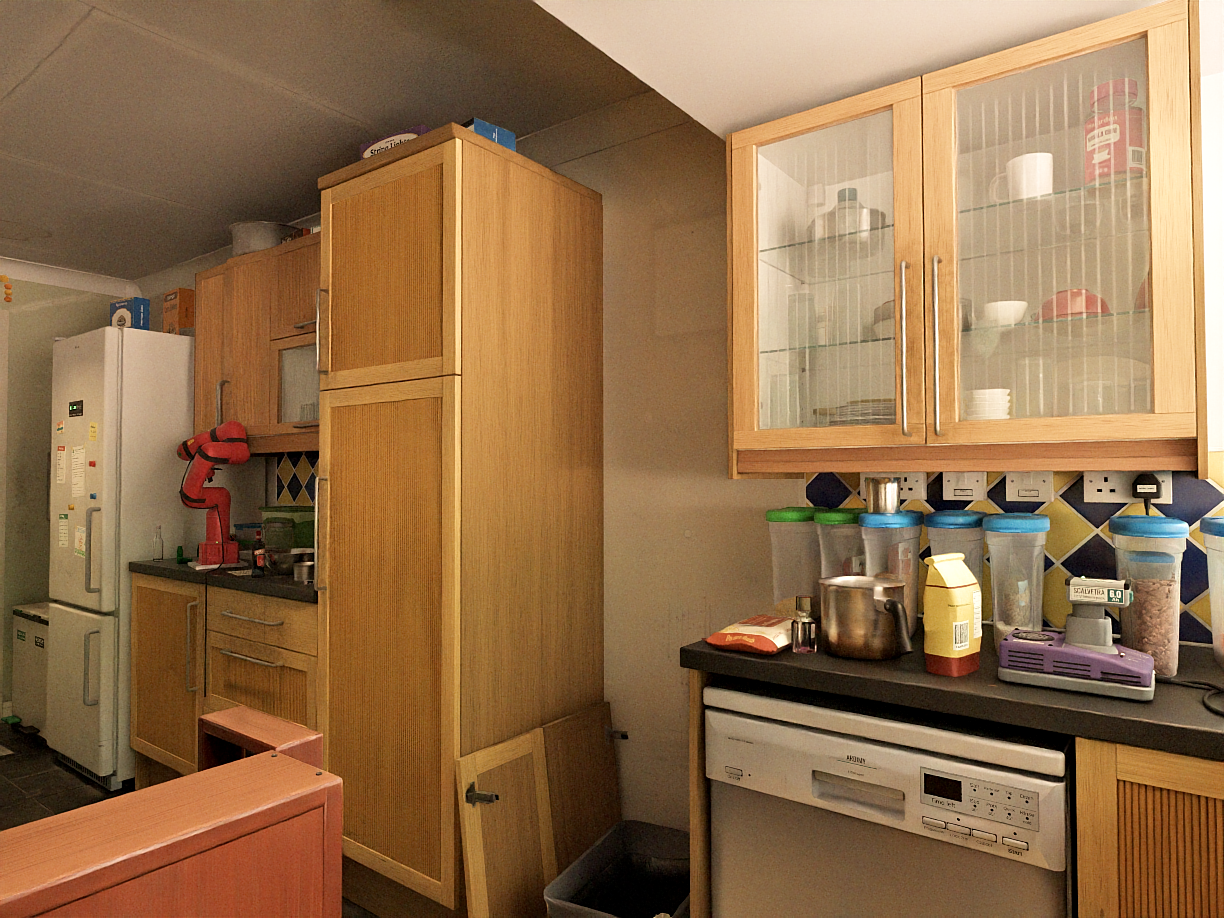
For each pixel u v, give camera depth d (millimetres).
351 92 2211
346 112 2332
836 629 1396
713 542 2144
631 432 2321
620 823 2040
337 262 2225
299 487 3397
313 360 2943
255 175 2817
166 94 2221
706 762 1452
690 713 1479
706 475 2162
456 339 1907
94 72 2100
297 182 2885
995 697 1148
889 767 1237
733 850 1419
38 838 309
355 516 2149
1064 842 1103
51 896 276
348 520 2169
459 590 1902
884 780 1241
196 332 3173
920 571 1801
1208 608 1478
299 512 2973
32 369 4005
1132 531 1266
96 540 3034
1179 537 1235
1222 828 999
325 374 2230
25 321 3984
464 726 1906
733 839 1419
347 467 2177
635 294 2321
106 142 2538
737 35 1360
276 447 2817
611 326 2374
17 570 3941
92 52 2001
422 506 1978
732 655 1416
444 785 1900
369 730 2096
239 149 2594
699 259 2188
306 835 356
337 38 1939
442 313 1943
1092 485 1568
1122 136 1309
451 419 1909
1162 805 1037
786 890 1355
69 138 2508
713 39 1372
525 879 1939
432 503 1954
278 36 1930
